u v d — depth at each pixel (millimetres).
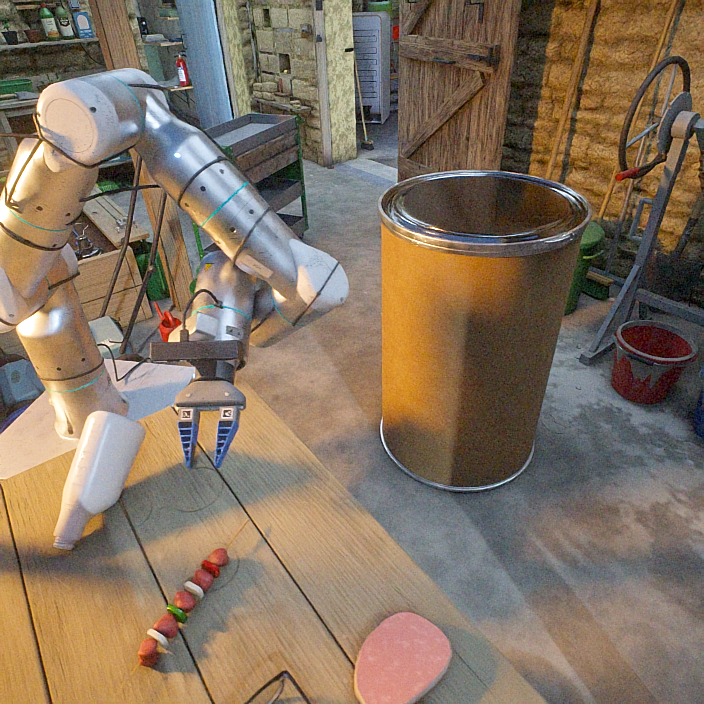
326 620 639
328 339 2512
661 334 2088
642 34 2348
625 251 2779
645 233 2073
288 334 908
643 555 1524
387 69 6063
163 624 619
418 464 1745
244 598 666
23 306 881
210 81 5675
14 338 2377
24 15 3834
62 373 1031
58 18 3947
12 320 874
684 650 1311
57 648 625
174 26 6321
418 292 1376
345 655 615
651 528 1595
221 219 767
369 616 640
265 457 862
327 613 646
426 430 1633
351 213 3847
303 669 594
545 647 1330
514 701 559
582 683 1260
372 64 5799
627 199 2607
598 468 1795
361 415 2064
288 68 4866
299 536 737
